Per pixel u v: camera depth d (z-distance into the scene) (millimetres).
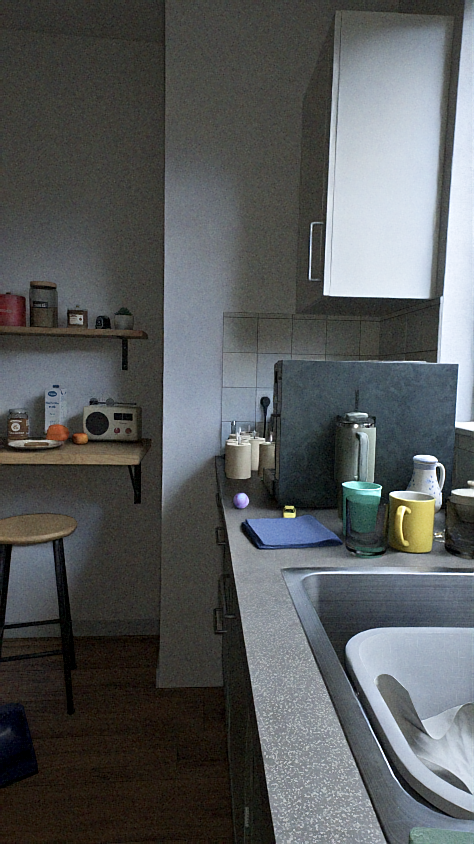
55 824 1456
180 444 1984
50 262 2300
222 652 1973
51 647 2343
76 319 2177
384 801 392
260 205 1932
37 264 2297
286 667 564
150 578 2447
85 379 2351
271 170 1925
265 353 1972
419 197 1508
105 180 2288
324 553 923
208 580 2035
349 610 833
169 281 1932
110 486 2399
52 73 2240
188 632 2047
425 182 1506
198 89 1885
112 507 2407
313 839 362
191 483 1999
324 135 1546
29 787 1578
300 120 1918
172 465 1989
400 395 1202
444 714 735
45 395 2240
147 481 2409
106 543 2419
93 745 1748
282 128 1915
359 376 1192
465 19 1432
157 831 1437
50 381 2342
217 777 1623
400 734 550
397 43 1470
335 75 1466
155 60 2264
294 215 1944
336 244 1503
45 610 2425
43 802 1526
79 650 2321
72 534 2405
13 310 2158
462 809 465
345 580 832
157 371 2371
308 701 507
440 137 1499
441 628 781
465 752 708
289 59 1898
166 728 1832
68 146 2267
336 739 457
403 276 1524
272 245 1947
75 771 1638
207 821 1469
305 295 1779
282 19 1886
